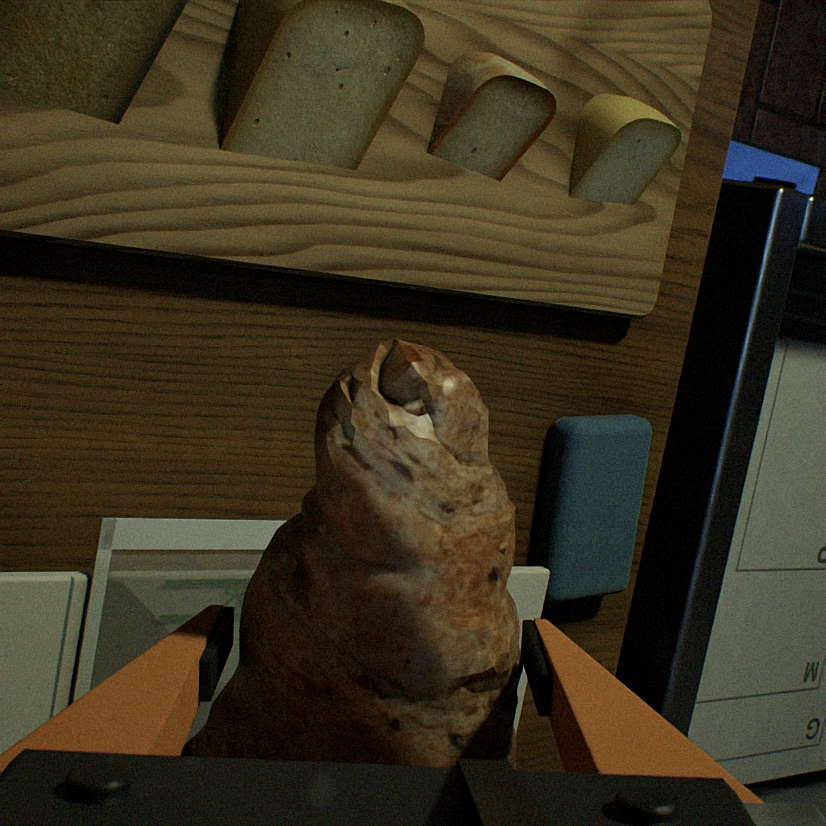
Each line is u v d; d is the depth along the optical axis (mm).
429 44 624
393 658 226
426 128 634
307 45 552
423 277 652
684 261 792
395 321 670
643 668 906
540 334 733
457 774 142
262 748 238
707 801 137
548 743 809
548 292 704
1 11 486
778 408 1023
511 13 650
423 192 641
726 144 793
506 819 111
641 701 207
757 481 1027
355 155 608
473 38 639
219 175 572
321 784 137
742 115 2189
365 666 228
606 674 221
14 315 549
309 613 229
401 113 623
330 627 227
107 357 579
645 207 735
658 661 897
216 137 568
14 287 547
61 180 530
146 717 189
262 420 635
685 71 732
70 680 531
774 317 872
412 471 220
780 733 1121
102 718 187
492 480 230
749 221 865
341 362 655
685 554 886
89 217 541
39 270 552
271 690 233
